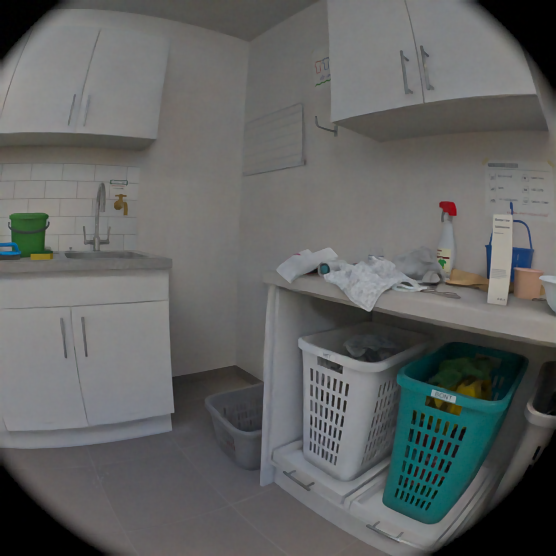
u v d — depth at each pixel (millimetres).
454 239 1029
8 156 1339
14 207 1406
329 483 976
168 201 1992
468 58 707
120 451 1294
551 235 804
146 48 1474
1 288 984
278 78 1933
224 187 2218
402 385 775
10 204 1388
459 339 1092
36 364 1085
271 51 1980
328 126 1629
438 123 1017
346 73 1102
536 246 858
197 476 1210
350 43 1066
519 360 825
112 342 1300
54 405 1130
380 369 882
